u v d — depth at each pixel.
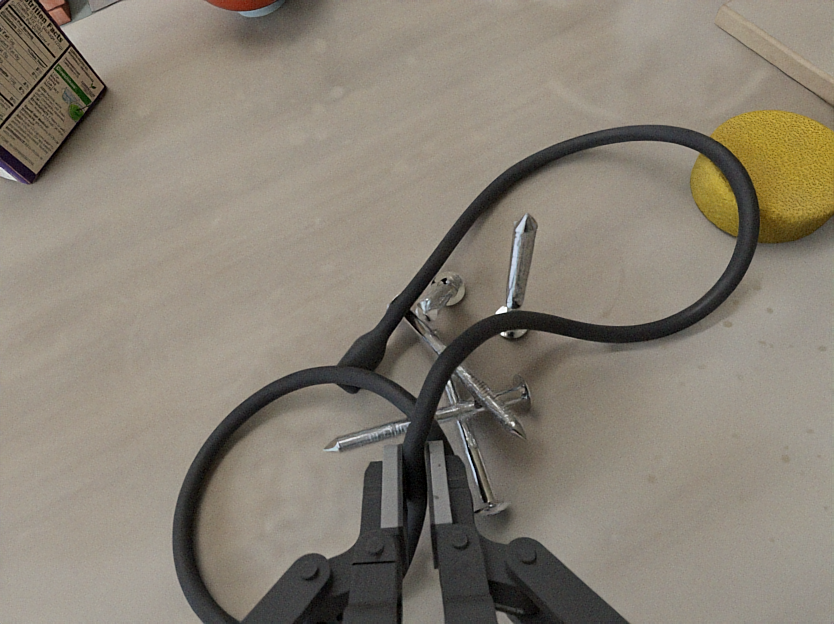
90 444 0.236
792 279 0.231
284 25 0.345
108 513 0.222
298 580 0.137
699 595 0.186
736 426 0.208
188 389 0.242
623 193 0.260
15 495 0.230
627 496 0.202
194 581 0.200
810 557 0.186
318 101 0.312
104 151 0.314
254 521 0.214
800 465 0.199
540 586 0.131
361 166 0.287
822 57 0.268
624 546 0.195
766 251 0.238
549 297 0.241
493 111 0.293
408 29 0.330
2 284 0.280
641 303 0.235
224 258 0.271
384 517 0.154
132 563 0.212
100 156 0.313
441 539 0.145
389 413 0.226
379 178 0.282
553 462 0.210
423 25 0.330
